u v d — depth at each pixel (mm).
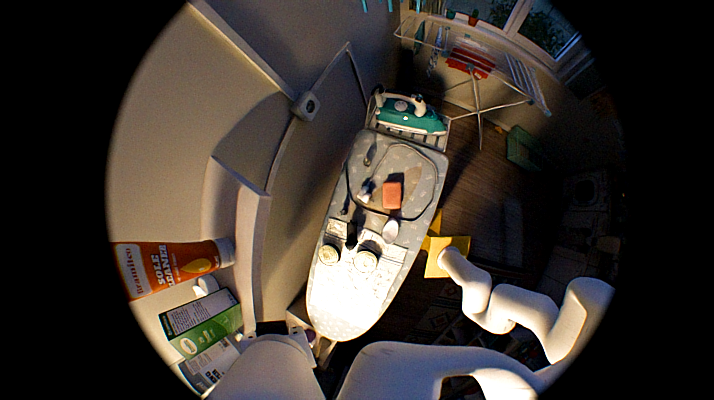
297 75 258
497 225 1129
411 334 1173
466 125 1270
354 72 484
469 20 306
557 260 629
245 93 162
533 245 954
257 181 293
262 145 270
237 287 106
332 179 742
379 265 460
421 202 453
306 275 771
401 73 1198
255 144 249
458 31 442
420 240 444
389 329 1238
